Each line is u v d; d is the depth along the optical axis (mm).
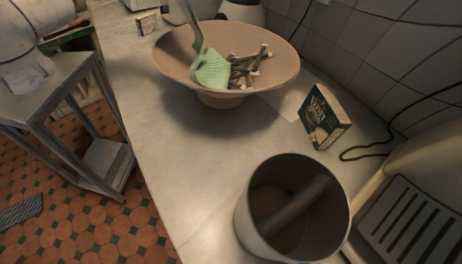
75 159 662
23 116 437
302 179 242
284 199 264
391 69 337
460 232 188
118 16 818
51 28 493
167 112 398
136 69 500
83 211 1108
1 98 493
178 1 278
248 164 324
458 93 280
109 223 1073
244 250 243
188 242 250
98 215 1099
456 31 262
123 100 423
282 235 234
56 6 460
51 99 502
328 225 195
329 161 326
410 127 346
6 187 1173
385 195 215
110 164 1044
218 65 358
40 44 1044
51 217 1065
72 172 1274
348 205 171
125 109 405
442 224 192
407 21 291
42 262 898
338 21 393
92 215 1096
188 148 344
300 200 184
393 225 191
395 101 355
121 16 813
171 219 270
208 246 247
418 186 223
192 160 329
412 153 220
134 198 1176
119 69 504
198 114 394
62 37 1097
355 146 338
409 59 307
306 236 232
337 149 342
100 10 931
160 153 337
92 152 1091
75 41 1624
